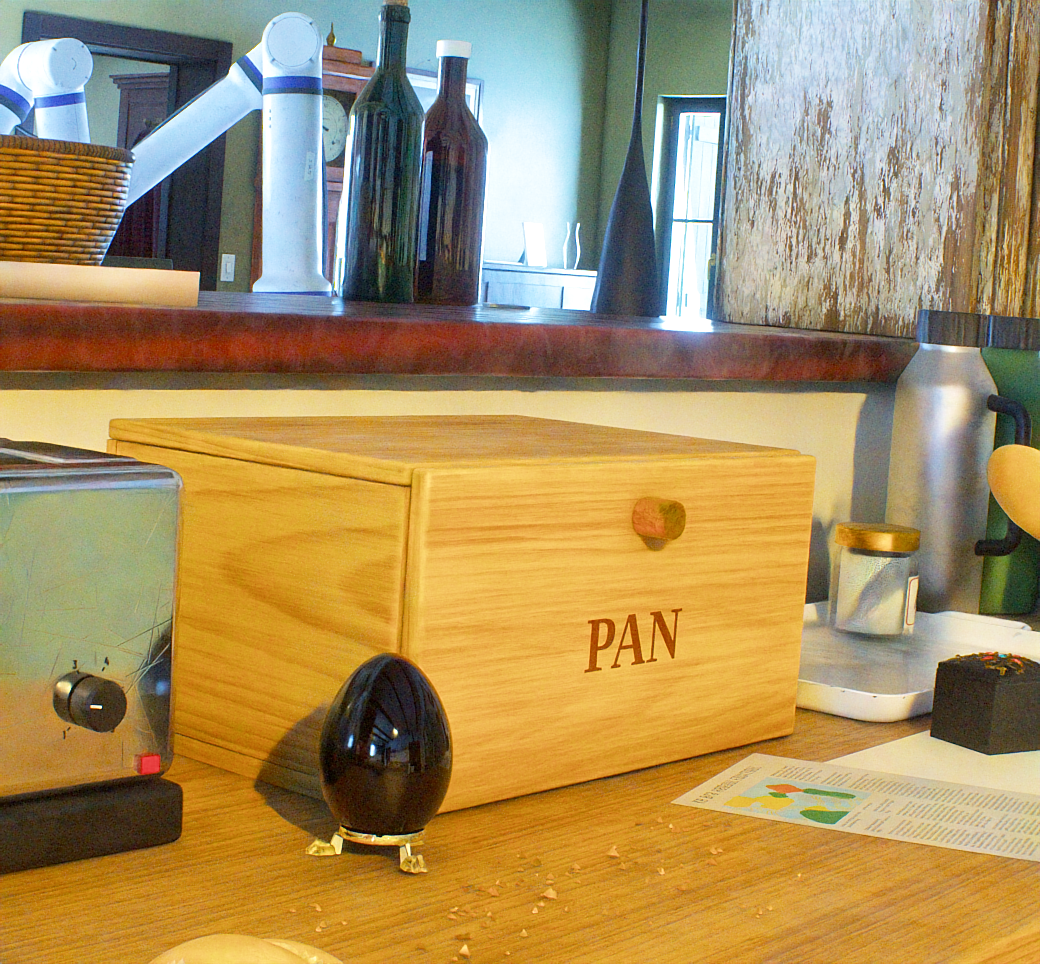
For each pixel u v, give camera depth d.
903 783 1.178
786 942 0.871
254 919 0.856
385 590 1.025
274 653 1.080
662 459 1.165
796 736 1.295
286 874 0.925
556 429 1.317
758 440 1.800
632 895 0.929
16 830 0.886
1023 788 1.182
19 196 1.593
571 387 1.595
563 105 10.655
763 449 1.268
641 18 2.284
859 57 2.136
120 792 0.934
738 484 1.210
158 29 8.591
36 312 1.165
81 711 0.898
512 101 10.351
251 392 1.345
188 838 0.971
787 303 2.207
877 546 1.628
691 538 1.180
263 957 0.671
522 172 10.471
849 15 2.141
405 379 1.454
